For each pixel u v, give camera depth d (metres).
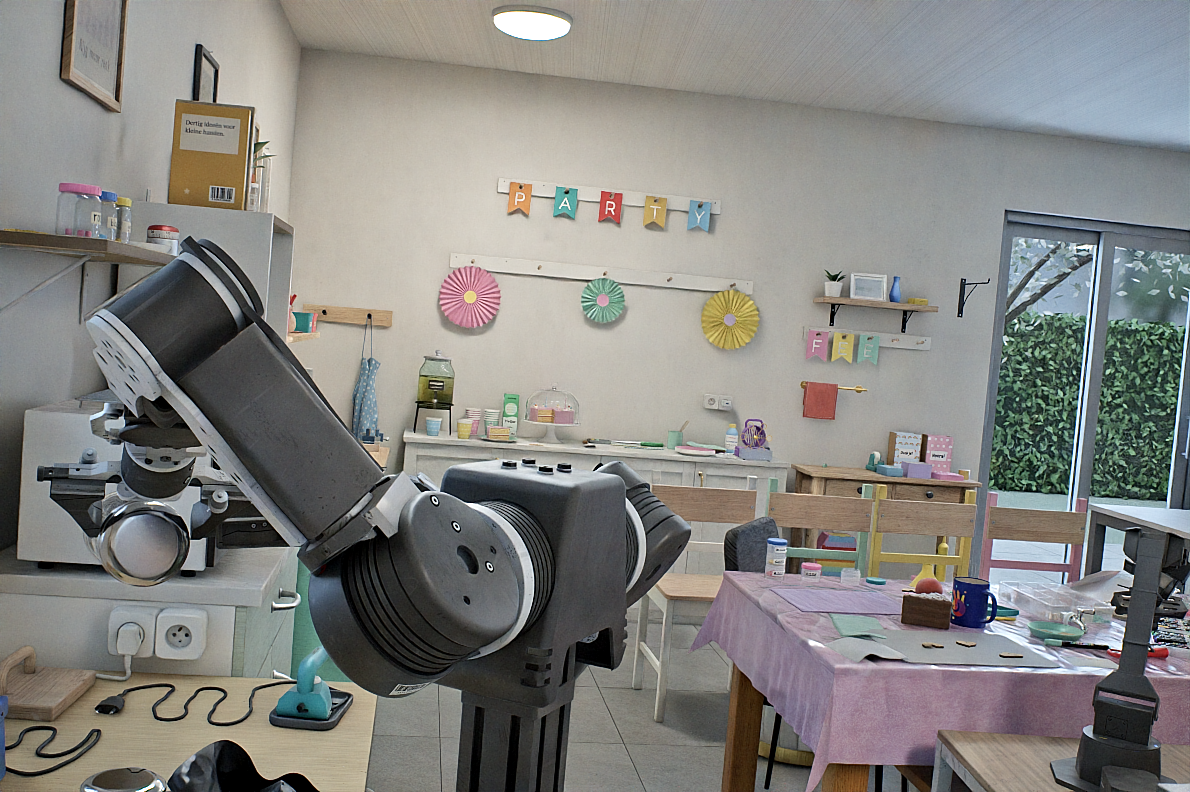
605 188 5.724
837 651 2.323
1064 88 5.012
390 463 5.679
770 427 5.934
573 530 0.809
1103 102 5.202
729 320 5.825
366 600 0.691
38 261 2.058
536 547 0.792
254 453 0.670
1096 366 6.242
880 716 2.244
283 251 2.986
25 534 1.801
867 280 5.859
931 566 3.048
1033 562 4.672
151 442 0.814
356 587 0.697
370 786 3.335
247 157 2.600
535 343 5.741
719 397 5.843
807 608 2.681
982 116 5.743
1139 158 6.126
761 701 2.993
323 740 1.591
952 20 4.160
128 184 2.623
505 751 0.850
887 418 6.019
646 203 5.729
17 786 1.351
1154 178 6.145
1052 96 5.181
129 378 0.691
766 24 4.436
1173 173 6.159
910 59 4.765
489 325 5.704
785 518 4.497
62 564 1.870
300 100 5.514
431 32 5.006
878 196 5.938
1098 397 6.255
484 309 5.659
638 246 5.782
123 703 1.645
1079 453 6.282
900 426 6.031
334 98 5.535
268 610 2.122
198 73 3.204
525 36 4.652
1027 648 2.470
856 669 2.230
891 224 5.957
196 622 1.779
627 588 0.940
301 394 0.686
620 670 4.708
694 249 5.822
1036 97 5.229
